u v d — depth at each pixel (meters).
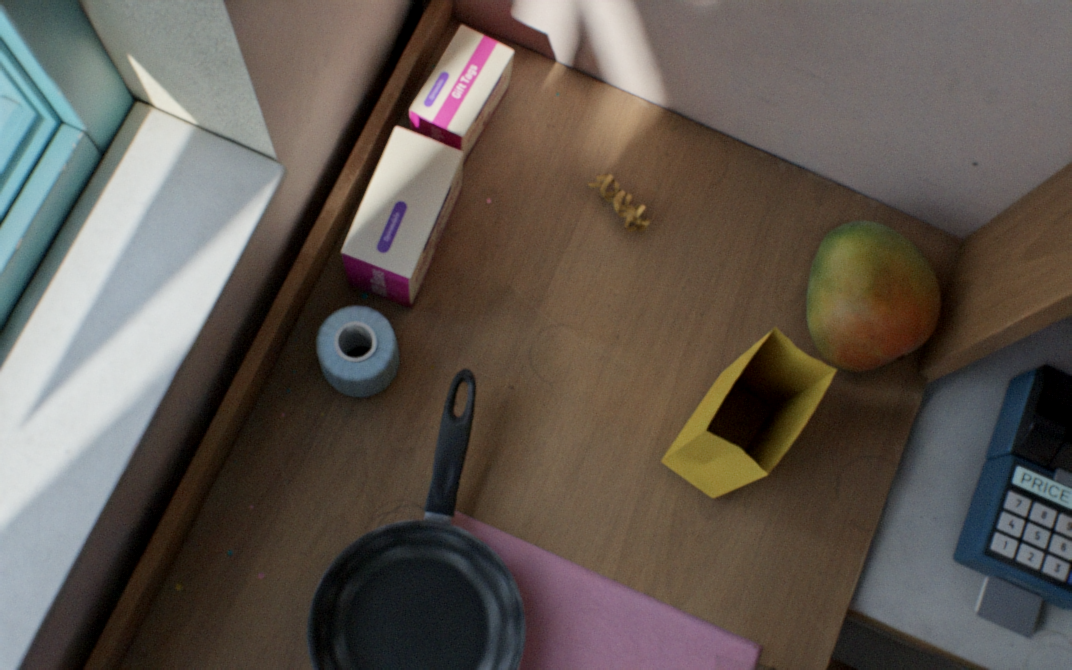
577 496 1.170
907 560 1.205
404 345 1.190
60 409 0.946
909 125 1.118
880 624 1.196
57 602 0.918
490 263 1.219
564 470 1.175
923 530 1.214
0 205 0.925
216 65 0.868
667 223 1.248
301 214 1.176
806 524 1.184
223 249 0.989
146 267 0.980
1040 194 1.101
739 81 1.170
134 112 1.011
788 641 1.155
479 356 1.195
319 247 1.145
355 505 1.148
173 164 1.003
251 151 1.013
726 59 1.143
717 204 1.258
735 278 1.240
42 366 0.953
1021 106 1.019
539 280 1.220
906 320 1.128
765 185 1.268
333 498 1.148
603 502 1.171
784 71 1.120
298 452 1.155
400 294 1.157
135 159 1.001
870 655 1.957
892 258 1.141
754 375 1.139
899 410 1.222
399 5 1.195
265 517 1.138
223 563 1.124
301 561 1.131
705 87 1.208
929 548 1.211
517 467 1.171
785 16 1.039
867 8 0.982
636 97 1.279
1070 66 0.944
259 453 1.151
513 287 1.215
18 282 0.954
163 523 1.069
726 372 1.161
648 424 1.194
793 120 1.197
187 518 1.097
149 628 1.104
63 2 0.836
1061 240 1.001
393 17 1.193
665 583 1.158
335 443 1.161
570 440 1.183
